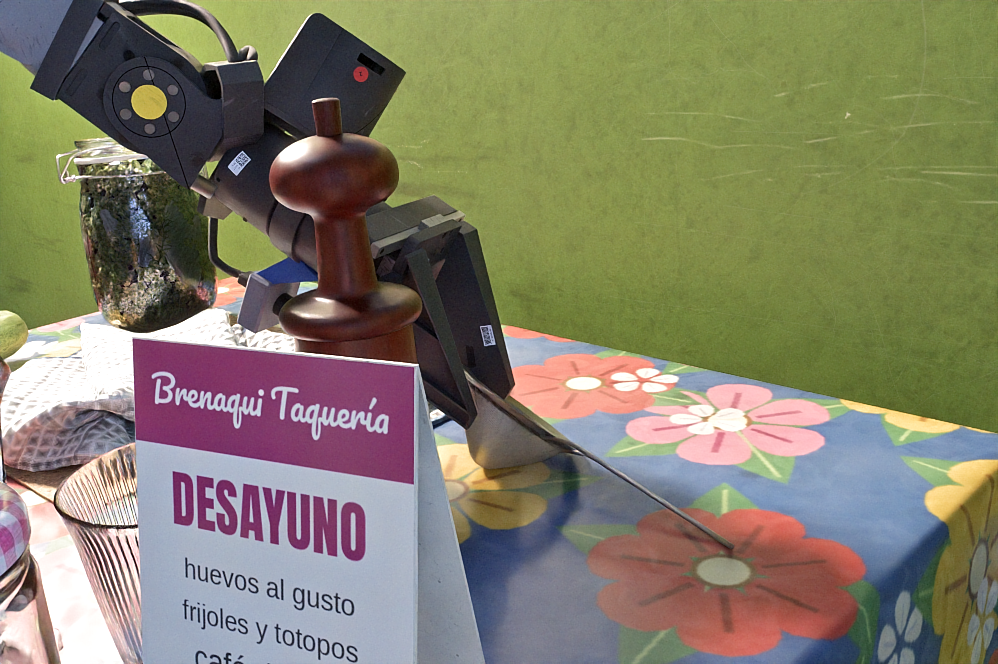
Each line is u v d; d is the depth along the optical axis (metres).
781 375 0.785
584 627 0.430
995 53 0.617
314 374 0.289
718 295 0.806
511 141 0.918
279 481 0.299
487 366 0.598
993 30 0.614
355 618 0.293
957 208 0.657
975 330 0.670
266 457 0.300
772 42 0.716
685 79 0.773
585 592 0.455
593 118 0.845
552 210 0.906
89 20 0.525
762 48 0.722
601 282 0.888
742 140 0.753
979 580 0.538
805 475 0.550
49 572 0.507
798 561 0.468
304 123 0.562
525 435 0.610
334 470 0.290
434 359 0.554
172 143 0.544
